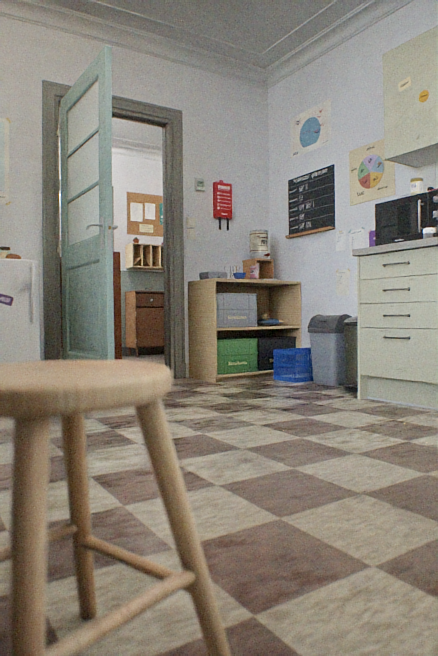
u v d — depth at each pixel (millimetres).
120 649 746
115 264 4184
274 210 4544
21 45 3407
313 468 1654
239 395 3199
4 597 886
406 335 2691
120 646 753
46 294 3518
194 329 4056
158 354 6722
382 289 2822
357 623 804
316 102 4041
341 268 3861
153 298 6317
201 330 3960
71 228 3428
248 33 3818
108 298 2863
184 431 2215
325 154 3973
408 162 3128
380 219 2960
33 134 3468
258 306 4519
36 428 484
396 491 1419
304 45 3980
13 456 481
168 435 623
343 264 3842
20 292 2847
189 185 4149
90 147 3093
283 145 4412
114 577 964
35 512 468
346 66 3750
